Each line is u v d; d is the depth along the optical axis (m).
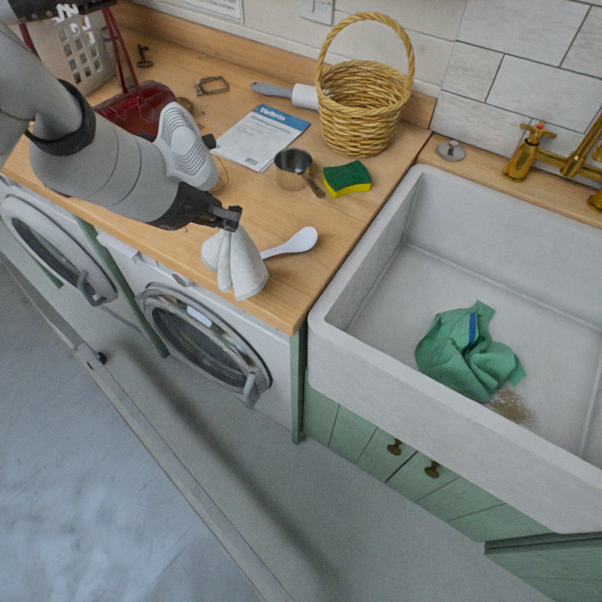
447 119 0.923
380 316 0.969
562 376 0.884
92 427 0.638
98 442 0.625
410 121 0.967
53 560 0.541
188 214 0.423
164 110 0.381
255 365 1.039
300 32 0.981
